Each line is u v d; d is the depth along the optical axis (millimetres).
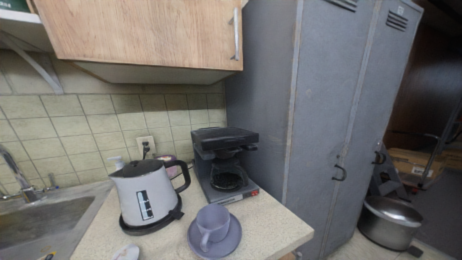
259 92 519
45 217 503
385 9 472
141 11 332
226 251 302
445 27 1600
